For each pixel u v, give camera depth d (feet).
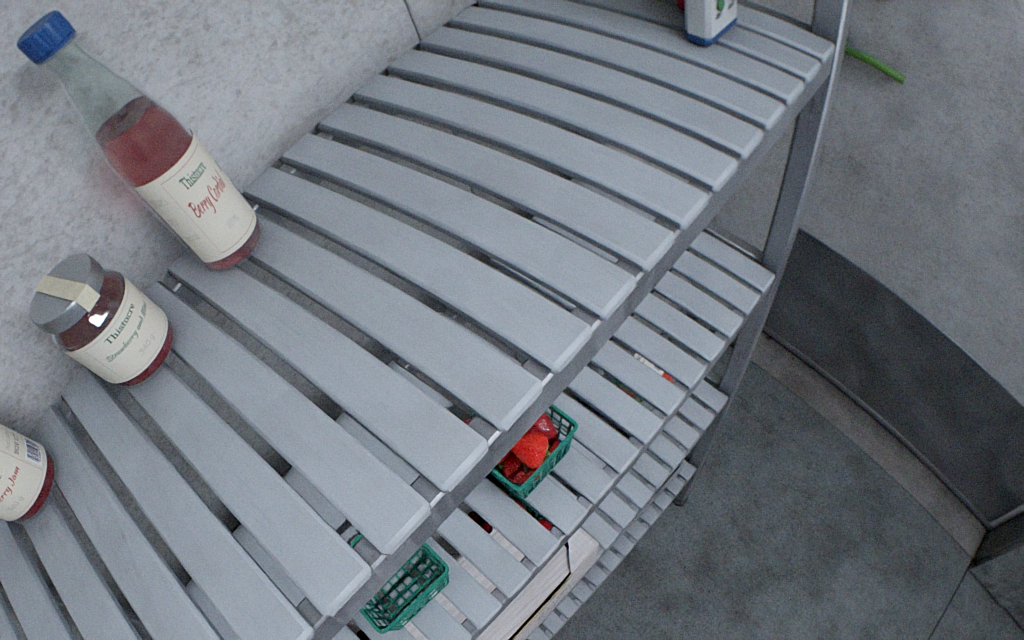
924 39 1.215
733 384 2.821
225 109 1.348
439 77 1.346
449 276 1.171
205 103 1.301
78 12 0.926
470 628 2.173
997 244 1.726
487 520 2.222
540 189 1.129
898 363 3.300
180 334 1.460
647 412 2.035
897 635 3.638
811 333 4.074
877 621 3.761
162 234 1.534
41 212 1.259
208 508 1.292
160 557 1.324
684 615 4.605
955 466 3.310
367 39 1.392
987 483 3.008
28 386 1.596
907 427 3.656
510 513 2.183
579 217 1.075
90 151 1.221
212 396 2.124
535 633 4.243
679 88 1.043
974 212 1.749
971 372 2.583
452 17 1.460
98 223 1.385
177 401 1.400
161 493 1.349
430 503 1.103
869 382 3.785
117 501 1.413
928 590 3.551
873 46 1.551
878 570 3.838
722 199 1.034
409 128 1.333
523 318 1.079
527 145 1.170
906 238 2.424
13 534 1.563
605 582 4.978
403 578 2.293
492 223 1.159
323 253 1.330
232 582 1.210
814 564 4.148
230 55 1.227
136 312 1.300
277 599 1.158
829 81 0.982
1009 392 2.306
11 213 1.209
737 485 4.613
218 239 1.326
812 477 4.289
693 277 2.050
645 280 1.048
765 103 0.922
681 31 1.078
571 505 2.091
